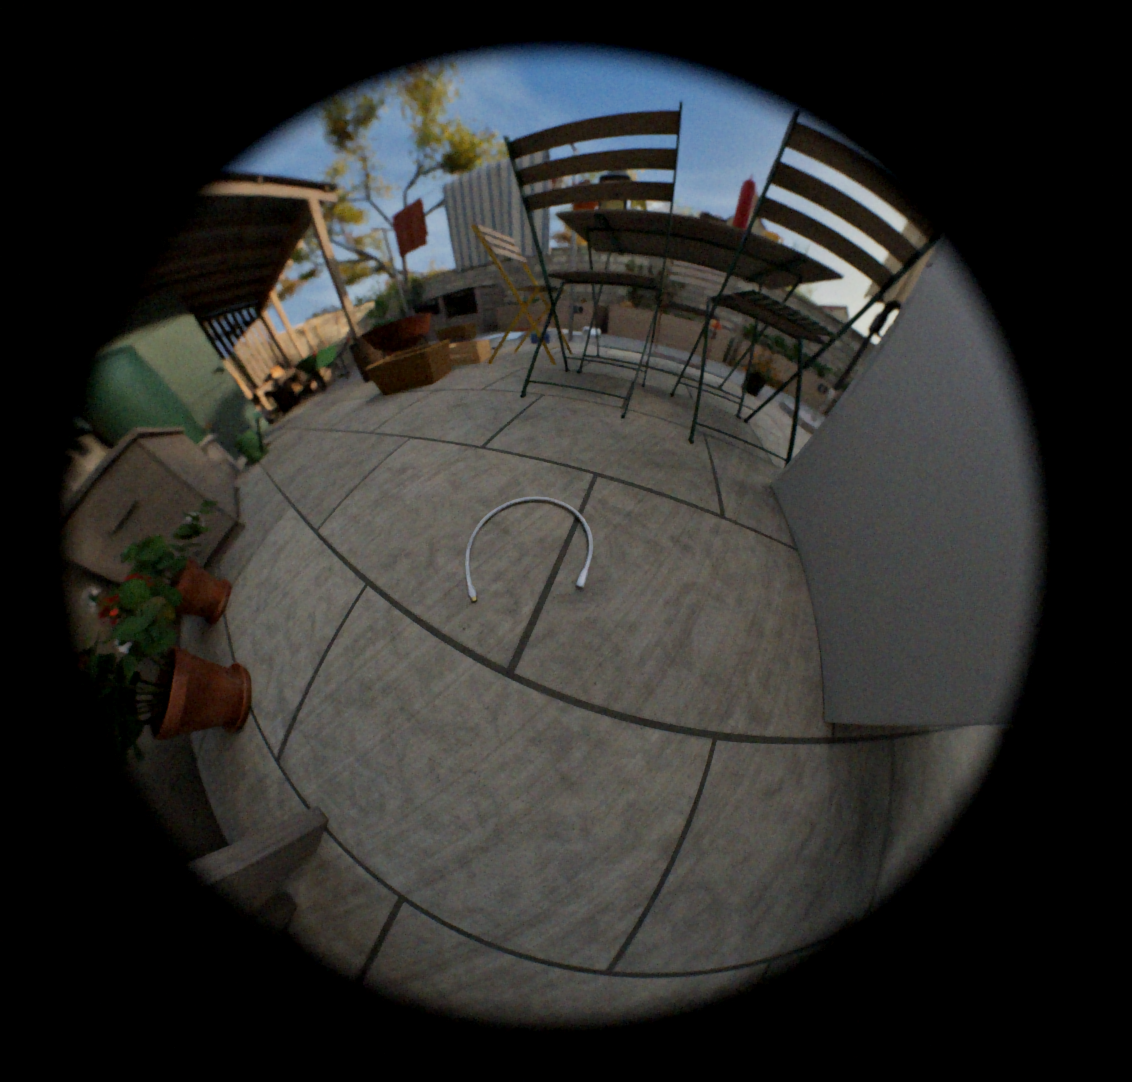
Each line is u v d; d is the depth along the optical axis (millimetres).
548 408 641
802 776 102
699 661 240
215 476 336
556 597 301
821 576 253
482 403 688
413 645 252
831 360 1280
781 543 349
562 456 485
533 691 229
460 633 268
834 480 241
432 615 280
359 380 1572
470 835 113
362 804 108
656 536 359
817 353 271
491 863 91
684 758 167
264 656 189
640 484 434
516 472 450
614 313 2072
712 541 352
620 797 147
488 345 1165
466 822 123
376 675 221
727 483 451
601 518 381
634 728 198
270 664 185
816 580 264
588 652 258
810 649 216
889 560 117
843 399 191
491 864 90
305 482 492
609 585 310
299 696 173
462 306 2822
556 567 328
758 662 224
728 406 821
